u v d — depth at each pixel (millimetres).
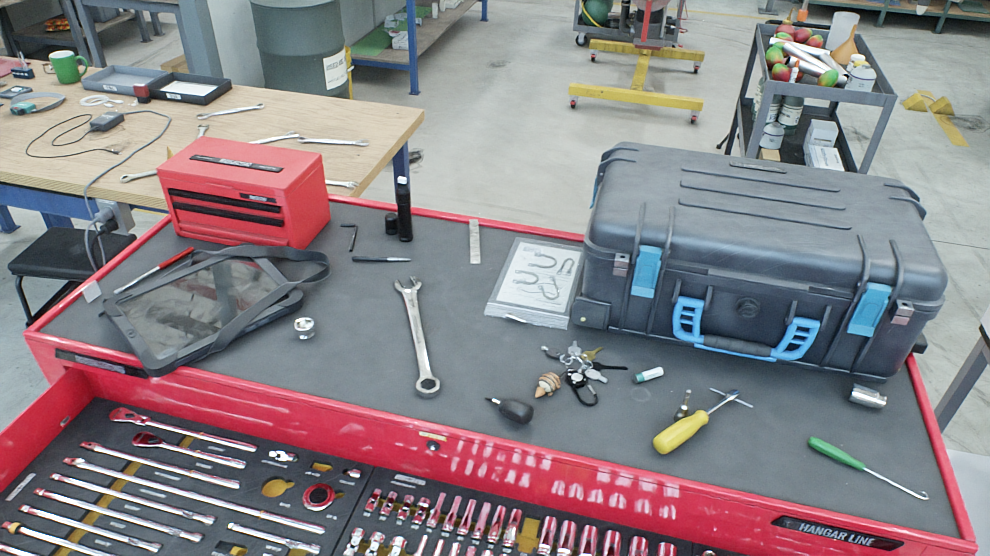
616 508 1018
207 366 1088
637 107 4582
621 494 966
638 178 1158
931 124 4493
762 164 1213
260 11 3372
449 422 1007
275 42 3437
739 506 916
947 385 2523
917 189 3754
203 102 2216
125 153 1939
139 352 1065
